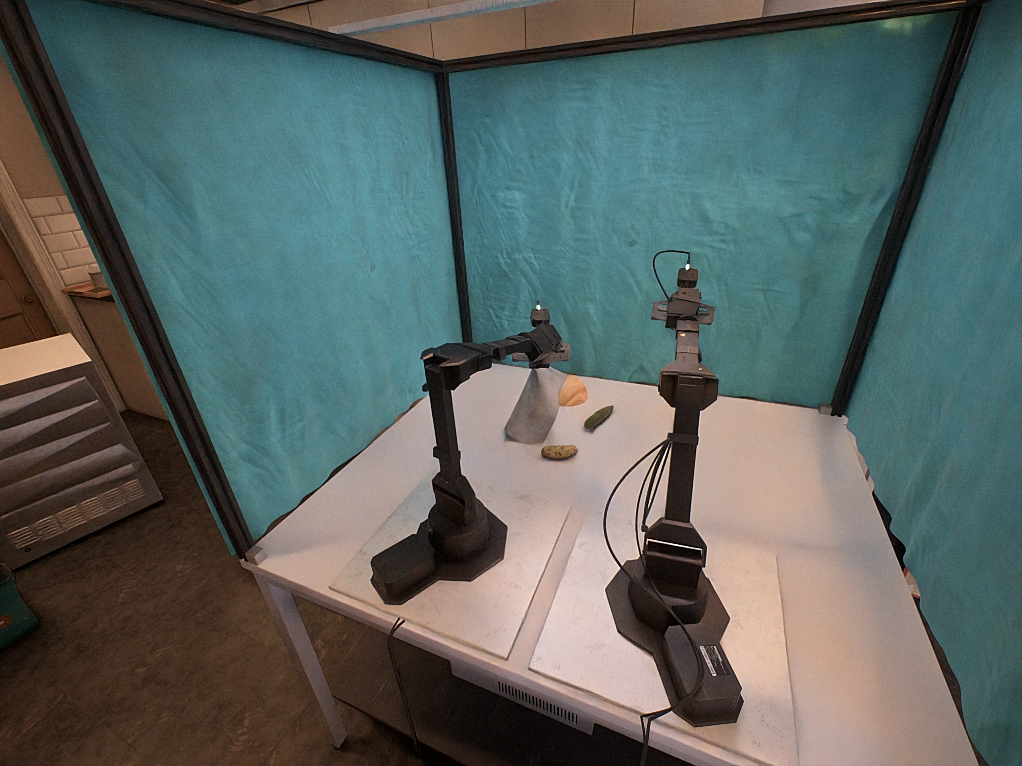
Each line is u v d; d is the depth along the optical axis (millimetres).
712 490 1129
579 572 920
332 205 1132
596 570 922
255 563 985
